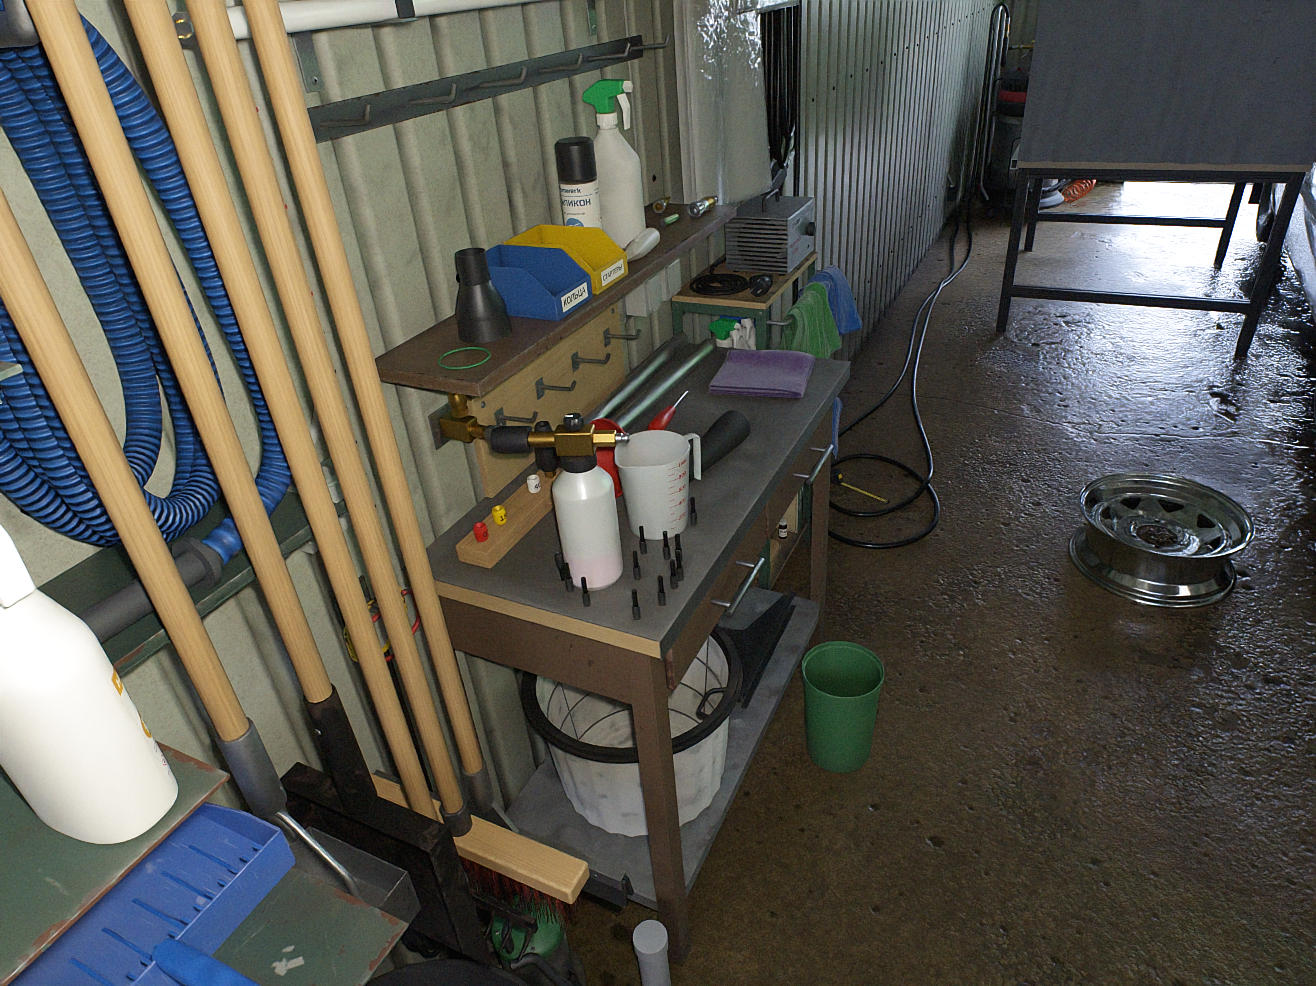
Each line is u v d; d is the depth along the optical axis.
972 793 1.877
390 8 0.905
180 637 0.703
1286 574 2.419
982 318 4.210
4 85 0.689
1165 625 2.280
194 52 0.877
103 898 0.776
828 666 1.976
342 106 1.048
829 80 2.818
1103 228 5.314
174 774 0.536
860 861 1.758
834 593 2.496
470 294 1.168
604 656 1.231
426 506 1.342
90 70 0.561
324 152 1.045
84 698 0.449
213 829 0.832
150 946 0.733
